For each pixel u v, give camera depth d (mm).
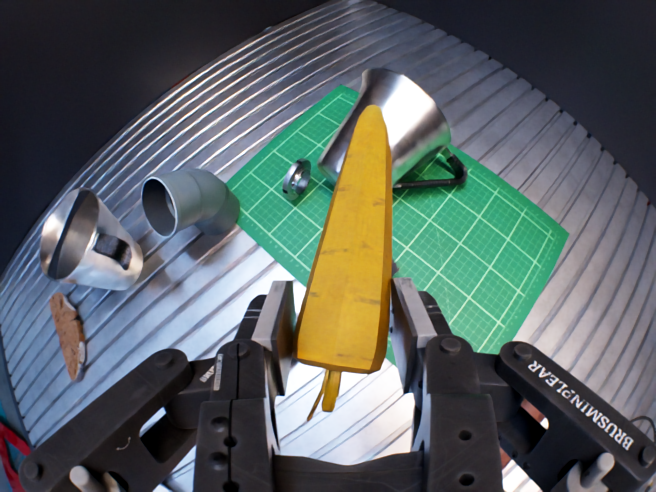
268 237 428
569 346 313
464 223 395
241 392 61
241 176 474
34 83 349
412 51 548
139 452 51
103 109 527
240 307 401
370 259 106
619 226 352
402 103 330
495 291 357
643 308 300
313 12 652
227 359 71
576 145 416
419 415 74
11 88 307
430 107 328
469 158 430
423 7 550
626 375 275
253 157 484
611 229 354
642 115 276
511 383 61
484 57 517
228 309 402
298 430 345
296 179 401
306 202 440
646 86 232
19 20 215
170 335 399
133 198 502
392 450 310
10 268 523
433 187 421
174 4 454
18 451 1039
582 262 348
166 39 511
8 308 477
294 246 418
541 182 401
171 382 62
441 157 437
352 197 116
